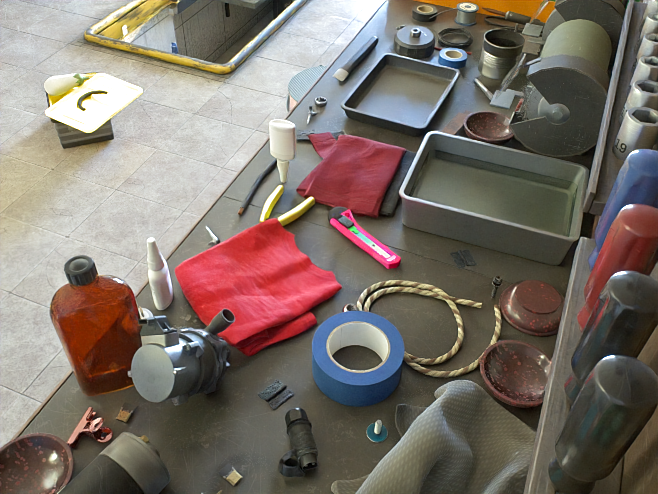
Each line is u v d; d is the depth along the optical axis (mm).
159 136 2721
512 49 1376
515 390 847
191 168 2572
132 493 686
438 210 1023
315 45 3309
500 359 874
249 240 1025
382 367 822
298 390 852
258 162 1196
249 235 1029
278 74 3099
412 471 707
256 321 896
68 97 2610
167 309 944
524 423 812
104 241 2270
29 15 3476
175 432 805
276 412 828
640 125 533
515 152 1120
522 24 1502
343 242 1051
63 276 2149
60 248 2241
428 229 1062
